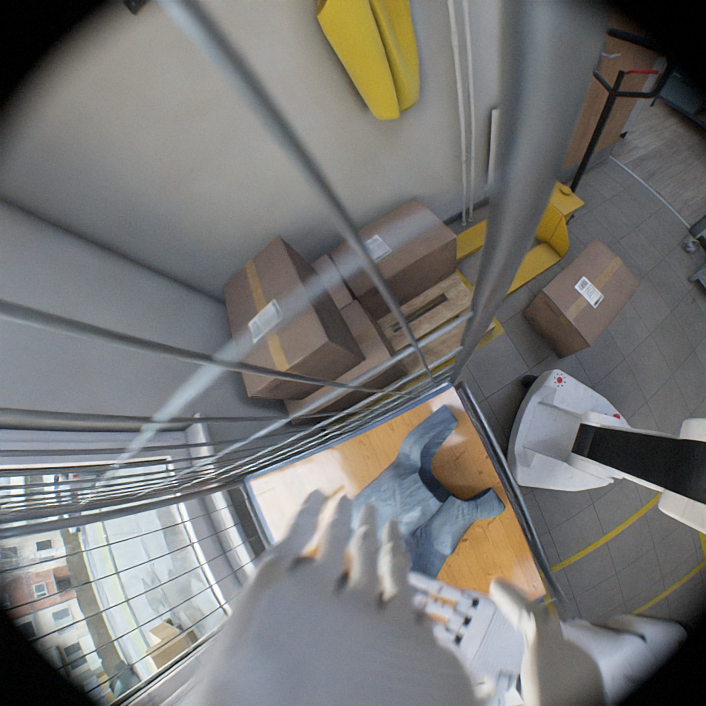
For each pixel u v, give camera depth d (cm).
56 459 27.1
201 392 81.0
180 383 73.4
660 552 48.1
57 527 15.7
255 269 88.8
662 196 77.5
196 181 61.5
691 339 65.6
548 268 113.7
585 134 74.0
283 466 60.2
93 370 43.0
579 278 82.2
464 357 30.7
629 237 93.1
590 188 108.4
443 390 49.4
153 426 9.0
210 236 85.4
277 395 87.9
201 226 78.8
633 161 89.3
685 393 64.3
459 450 45.4
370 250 6.0
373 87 47.5
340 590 6.1
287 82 44.6
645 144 81.4
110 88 20.3
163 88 29.1
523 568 32.6
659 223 80.4
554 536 86.0
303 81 46.1
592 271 79.4
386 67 40.9
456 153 94.5
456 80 55.7
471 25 32.9
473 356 129.2
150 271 79.2
